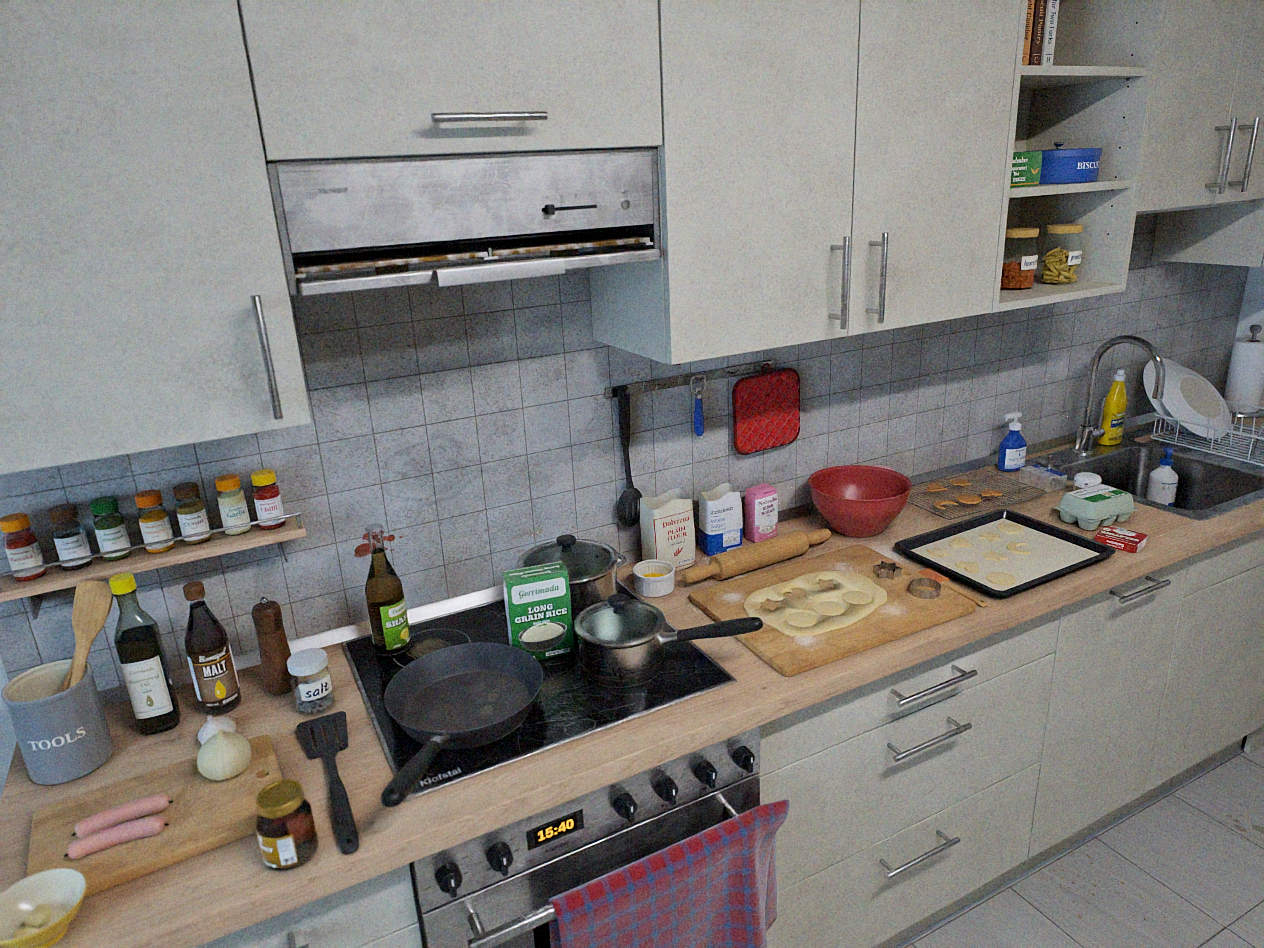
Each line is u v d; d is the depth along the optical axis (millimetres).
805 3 1410
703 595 1738
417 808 1210
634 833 1372
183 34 1031
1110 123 1946
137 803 1187
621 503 1856
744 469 2033
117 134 1027
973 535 1971
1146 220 2476
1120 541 1872
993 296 1809
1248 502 2082
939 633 1586
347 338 1526
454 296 1595
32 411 1064
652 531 1830
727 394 1949
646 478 1909
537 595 1511
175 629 1525
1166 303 2630
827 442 2133
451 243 1469
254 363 1168
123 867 1106
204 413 1156
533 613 1520
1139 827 2309
